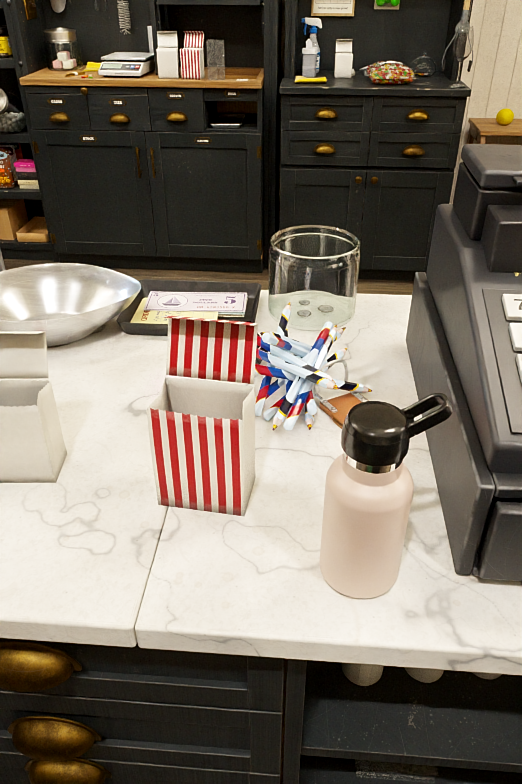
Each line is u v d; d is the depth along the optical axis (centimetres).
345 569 52.1
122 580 55.6
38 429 62.2
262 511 62.6
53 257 344.6
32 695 64.7
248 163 297.7
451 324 65.9
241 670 60.6
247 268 332.7
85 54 315.0
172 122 290.0
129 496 64.3
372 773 91.2
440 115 275.7
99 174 307.0
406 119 277.7
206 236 320.6
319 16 298.0
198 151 297.2
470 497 51.9
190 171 302.8
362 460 46.4
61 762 71.4
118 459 69.1
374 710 72.4
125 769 72.2
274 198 316.9
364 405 47.9
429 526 61.0
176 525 61.0
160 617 52.5
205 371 60.3
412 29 298.1
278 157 326.7
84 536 59.8
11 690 59.1
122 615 52.6
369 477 47.3
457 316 63.4
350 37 301.9
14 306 95.2
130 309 95.6
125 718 67.3
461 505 54.7
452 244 67.1
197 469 59.8
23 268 96.1
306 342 90.2
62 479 66.4
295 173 293.8
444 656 50.6
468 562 54.6
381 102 273.9
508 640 50.8
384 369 84.3
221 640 51.7
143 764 71.3
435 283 75.2
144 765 71.3
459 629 51.6
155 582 55.4
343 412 74.7
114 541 59.3
